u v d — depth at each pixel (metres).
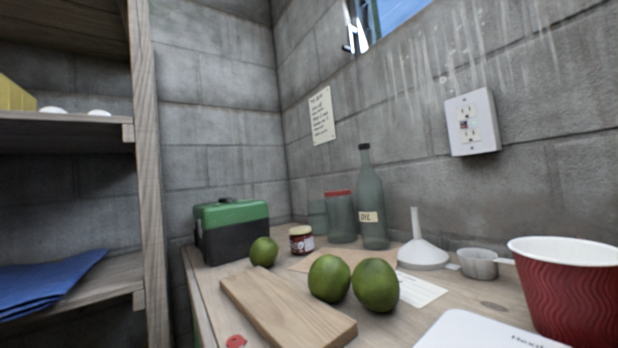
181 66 0.932
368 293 0.290
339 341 0.249
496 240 0.436
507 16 0.400
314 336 0.251
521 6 0.385
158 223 0.506
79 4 0.569
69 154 0.712
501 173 0.421
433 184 0.531
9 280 0.524
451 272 0.402
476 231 0.461
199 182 0.921
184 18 0.961
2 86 0.481
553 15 0.351
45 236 0.663
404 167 0.594
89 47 0.726
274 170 1.124
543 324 0.229
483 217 0.450
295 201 1.113
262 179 1.082
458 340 0.222
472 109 0.423
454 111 0.450
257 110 1.111
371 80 0.669
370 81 0.673
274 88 1.178
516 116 0.397
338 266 0.338
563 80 0.347
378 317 0.299
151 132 0.518
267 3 1.216
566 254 0.257
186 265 0.617
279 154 1.151
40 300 0.387
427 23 0.520
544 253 0.268
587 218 0.335
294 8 1.018
